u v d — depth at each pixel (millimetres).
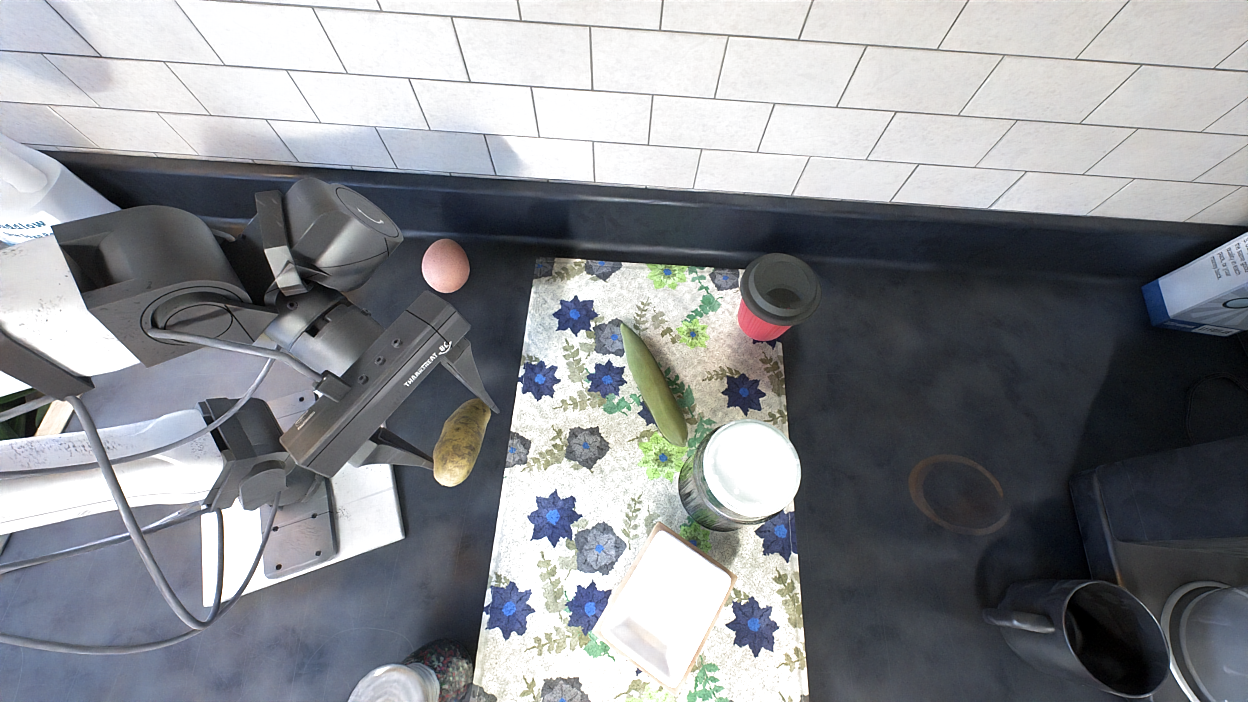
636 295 668
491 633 507
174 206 680
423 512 555
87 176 633
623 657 501
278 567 515
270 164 622
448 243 638
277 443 446
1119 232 615
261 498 463
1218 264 605
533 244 700
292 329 346
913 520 565
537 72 485
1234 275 587
